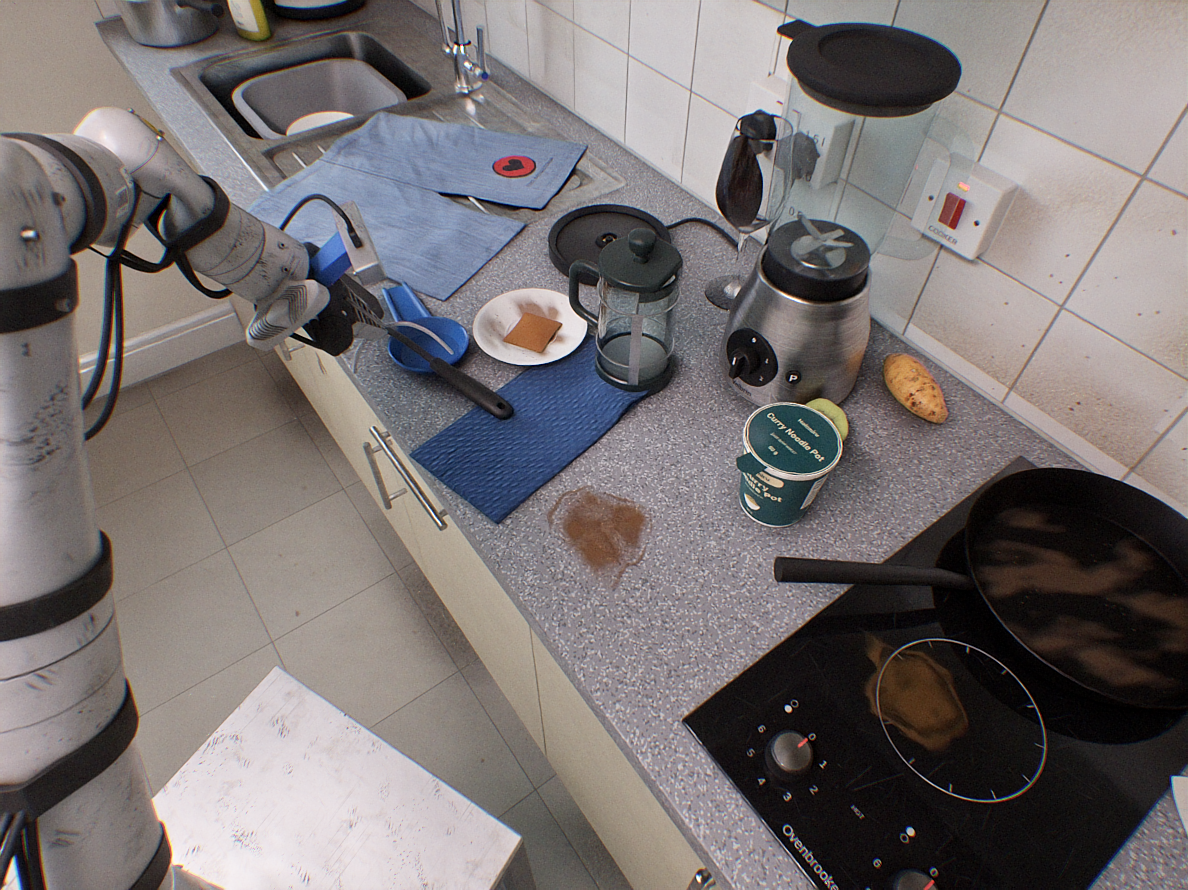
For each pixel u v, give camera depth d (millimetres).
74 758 387
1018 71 731
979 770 635
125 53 1511
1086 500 801
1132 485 827
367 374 934
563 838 1419
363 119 1349
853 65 643
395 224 1140
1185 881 588
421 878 738
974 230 810
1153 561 767
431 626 1694
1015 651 688
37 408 324
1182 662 696
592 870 1386
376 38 1575
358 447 1544
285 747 816
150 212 595
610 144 1312
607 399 899
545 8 1312
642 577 755
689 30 1057
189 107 1370
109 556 389
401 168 1245
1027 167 764
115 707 411
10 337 302
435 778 798
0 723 359
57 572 355
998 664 697
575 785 1238
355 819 771
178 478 1951
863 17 835
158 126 1807
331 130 1322
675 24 1074
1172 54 625
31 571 344
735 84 1034
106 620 393
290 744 818
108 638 397
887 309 995
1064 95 706
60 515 350
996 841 600
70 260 345
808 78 628
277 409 2114
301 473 1969
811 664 693
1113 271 741
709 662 698
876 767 635
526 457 849
